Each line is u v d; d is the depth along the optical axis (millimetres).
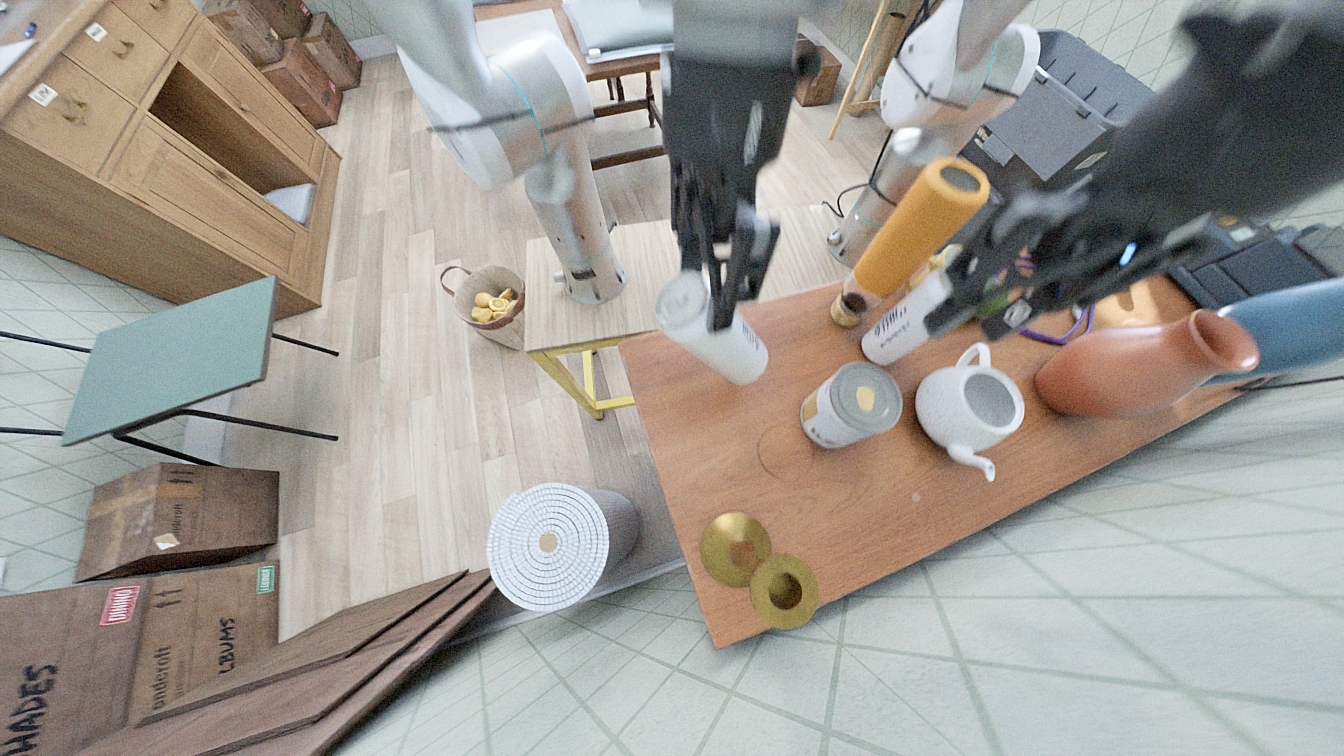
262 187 1509
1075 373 389
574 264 611
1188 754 124
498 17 963
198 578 851
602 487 1184
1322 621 148
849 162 1835
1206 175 100
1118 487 391
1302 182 90
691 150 154
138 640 705
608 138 1875
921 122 445
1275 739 116
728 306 204
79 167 762
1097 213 127
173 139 996
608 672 430
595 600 929
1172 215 127
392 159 1818
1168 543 255
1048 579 279
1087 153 909
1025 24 1227
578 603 950
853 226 696
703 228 194
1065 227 137
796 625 189
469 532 1120
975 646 239
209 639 829
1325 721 114
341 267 1527
